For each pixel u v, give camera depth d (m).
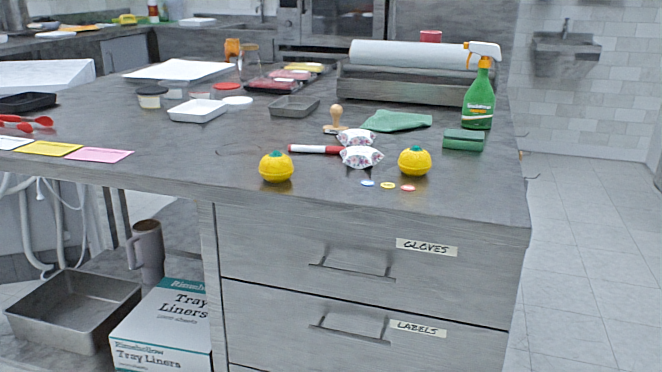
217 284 1.091
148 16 4.075
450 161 1.091
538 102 3.754
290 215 0.952
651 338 1.892
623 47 3.458
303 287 1.009
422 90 1.516
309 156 1.110
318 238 0.953
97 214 2.228
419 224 0.860
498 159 1.106
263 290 1.043
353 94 1.584
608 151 3.745
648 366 1.755
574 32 3.498
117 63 3.486
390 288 0.949
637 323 1.973
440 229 0.852
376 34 3.238
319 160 1.087
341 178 0.992
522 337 1.888
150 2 3.913
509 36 2.966
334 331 0.976
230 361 1.154
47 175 1.072
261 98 1.620
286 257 0.992
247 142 1.197
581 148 3.792
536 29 3.571
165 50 3.812
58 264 2.235
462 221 0.835
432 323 0.952
